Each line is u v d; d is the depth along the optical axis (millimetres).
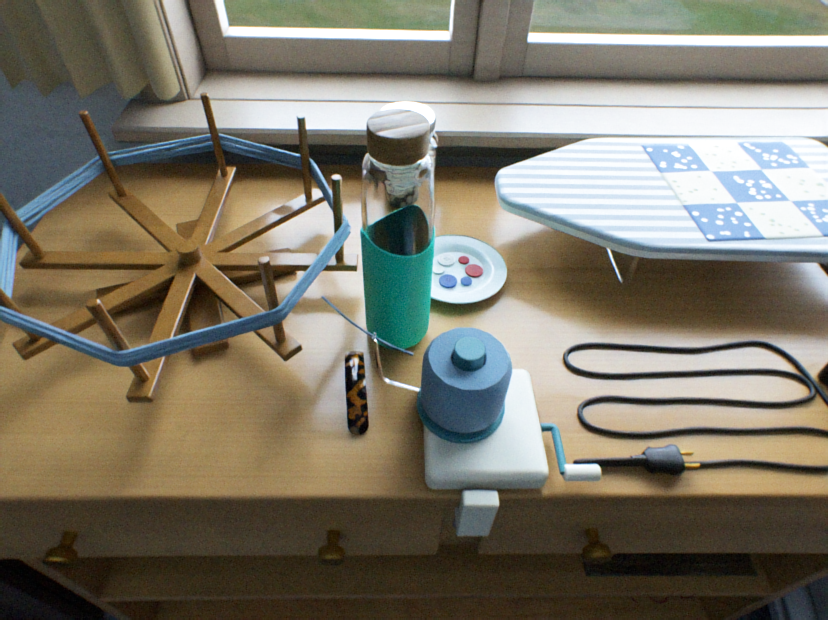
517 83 854
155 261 589
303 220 709
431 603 997
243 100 798
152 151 654
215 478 466
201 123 746
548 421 513
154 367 493
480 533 481
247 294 616
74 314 534
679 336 589
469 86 843
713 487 471
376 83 842
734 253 576
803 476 481
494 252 658
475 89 836
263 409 514
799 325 604
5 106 802
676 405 528
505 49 837
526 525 544
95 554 591
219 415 508
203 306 583
